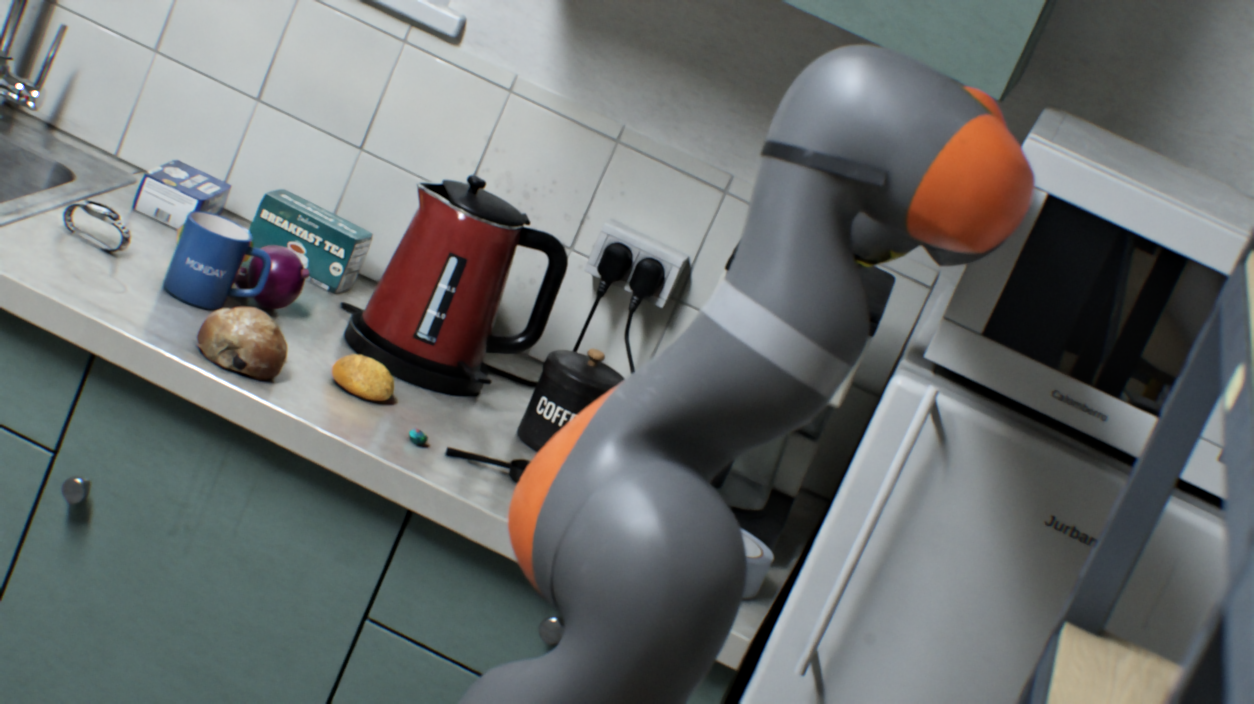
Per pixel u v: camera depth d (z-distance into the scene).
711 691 2.931
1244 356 1.769
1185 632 2.778
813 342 2.275
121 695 3.089
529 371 3.457
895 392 2.801
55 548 3.075
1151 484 2.182
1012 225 2.299
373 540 2.987
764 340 2.273
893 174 2.266
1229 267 2.747
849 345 2.297
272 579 3.022
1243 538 1.357
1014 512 2.796
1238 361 1.792
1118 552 2.198
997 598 2.816
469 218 3.187
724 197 3.424
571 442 2.347
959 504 2.807
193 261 3.131
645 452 2.324
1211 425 2.779
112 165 3.539
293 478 2.995
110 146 3.593
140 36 3.557
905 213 2.280
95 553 3.065
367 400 3.089
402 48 3.483
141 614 3.066
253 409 2.949
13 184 3.473
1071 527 2.785
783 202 2.288
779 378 2.276
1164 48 3.276
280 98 3.529
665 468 2.314
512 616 2.967
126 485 3.041
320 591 3.012
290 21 3.509
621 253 3.396
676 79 3.415
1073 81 3.306
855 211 2.316
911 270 3.386
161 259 3.264
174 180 3.421
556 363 3.153
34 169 3.465
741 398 2.286
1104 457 2.830
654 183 3.439
